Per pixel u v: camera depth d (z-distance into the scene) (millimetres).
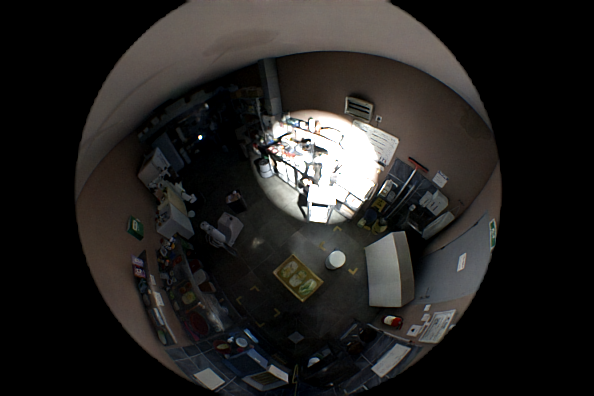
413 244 1801
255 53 1021
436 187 1039
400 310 851
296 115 2477
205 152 5069
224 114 4798
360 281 1755
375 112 1313
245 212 2935
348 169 2028
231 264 2192
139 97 382
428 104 637
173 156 3985
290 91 2125
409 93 765
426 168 1072
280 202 3019
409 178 1367
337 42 618
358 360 453
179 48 194
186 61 420
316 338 1191
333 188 2081
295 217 2744
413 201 1501
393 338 452
